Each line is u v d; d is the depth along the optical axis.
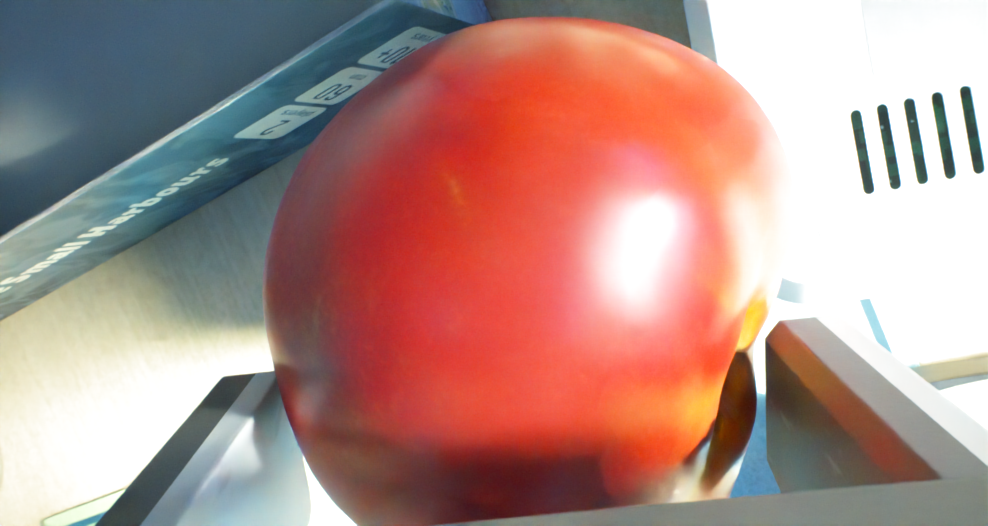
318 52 0.295
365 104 0.094
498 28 0.096
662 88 0.089
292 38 0.387
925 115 0.177
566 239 0.081
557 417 0.083
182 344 0.425
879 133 0.180
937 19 0.175
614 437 0.085
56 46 0.425
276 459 0.110
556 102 0.085
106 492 0.448
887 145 0.193
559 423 0.083
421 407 0.085
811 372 0.100
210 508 0.087
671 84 0.090
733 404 0.107
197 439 0.097
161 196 0.371
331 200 0.089
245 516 0.097
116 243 0.410
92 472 0.450
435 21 0.316
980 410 0.322
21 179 0.440
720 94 0.093
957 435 0.080
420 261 0.083
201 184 0.379
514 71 0.087
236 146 0.351
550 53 0.089
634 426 0.085
